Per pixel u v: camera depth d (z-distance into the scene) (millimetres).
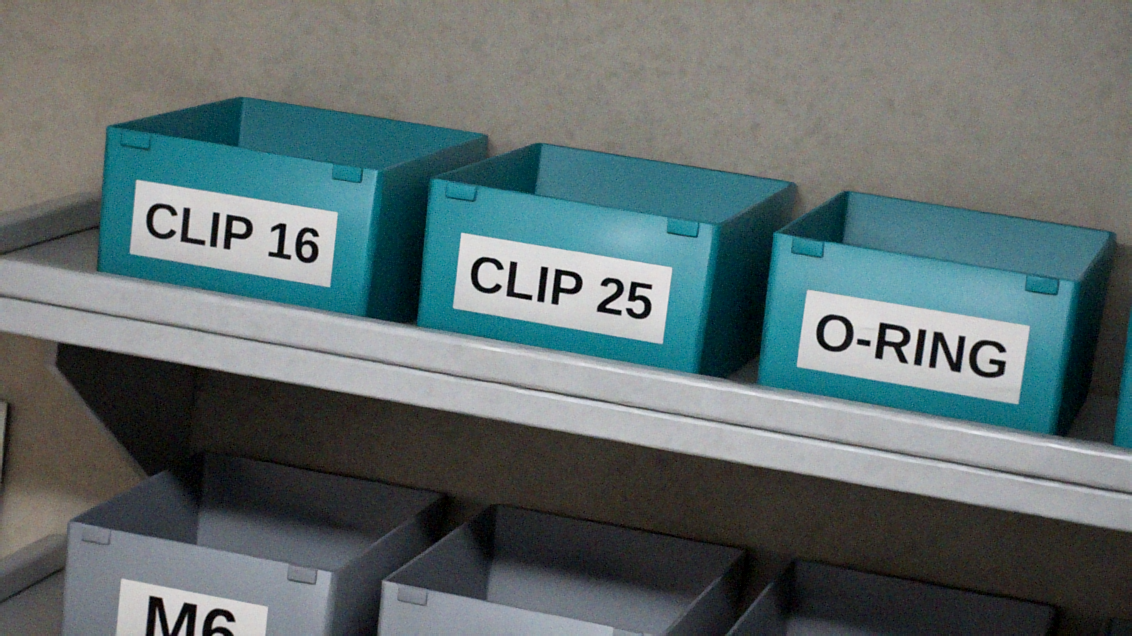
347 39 1369
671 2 1329
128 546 1244
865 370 1157
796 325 1162
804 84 1320
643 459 1362
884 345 1154
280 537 1392
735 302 1222
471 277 1191
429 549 1276
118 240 1227
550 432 1371
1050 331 1138
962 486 1132
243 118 1367
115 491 1429
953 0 1299
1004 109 1300
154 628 1247
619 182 1328
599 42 1340
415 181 1241
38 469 1437
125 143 1217
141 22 1392
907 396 1156
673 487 1361
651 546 1348
